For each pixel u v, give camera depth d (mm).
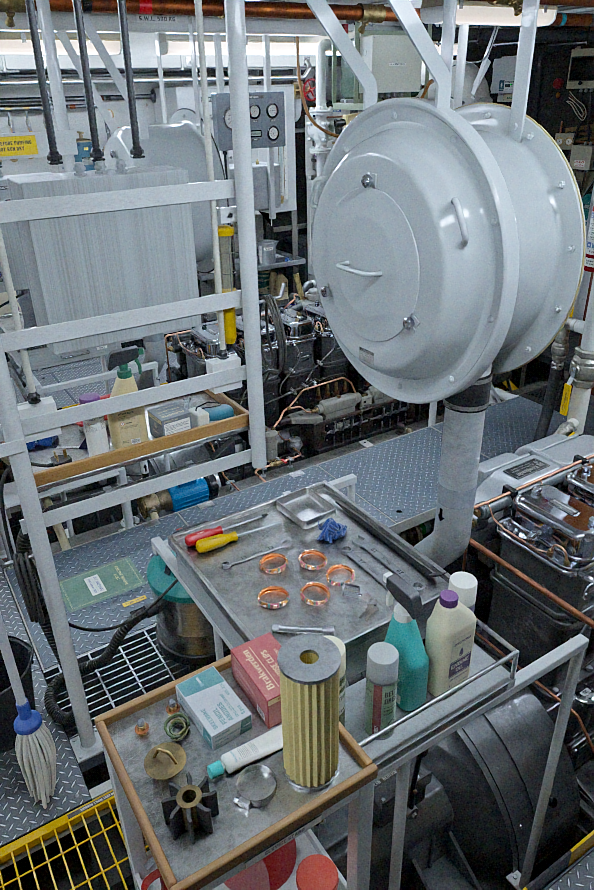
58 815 1778
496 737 2044
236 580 1496
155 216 1501
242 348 3655
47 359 2947
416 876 1885
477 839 1982
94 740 1949
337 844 1777
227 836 893
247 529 1667
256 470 3543
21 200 1340
